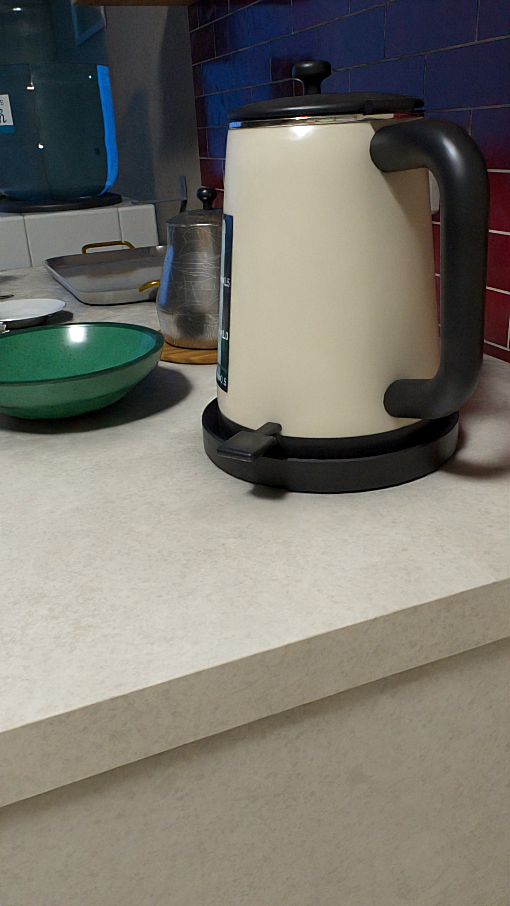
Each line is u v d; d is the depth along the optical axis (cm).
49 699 30.0
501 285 65.9
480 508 42.5
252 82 107.7
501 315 66.6
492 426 53.6
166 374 69.5
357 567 37.6
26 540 42.0
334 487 44.9
